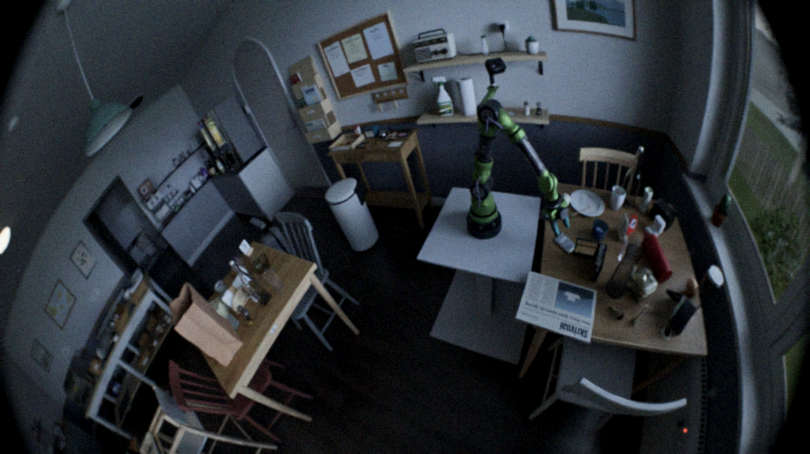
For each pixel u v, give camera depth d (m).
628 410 0.398
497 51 1.252
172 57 1.760
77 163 1.257
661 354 0.733
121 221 3.721
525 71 1.254
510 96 1.425
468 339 1.512
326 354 1.750
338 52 1.713
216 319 0.976
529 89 1.323
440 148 2.009
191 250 3.469
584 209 0.946
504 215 1.143
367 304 1.955
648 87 0.824
